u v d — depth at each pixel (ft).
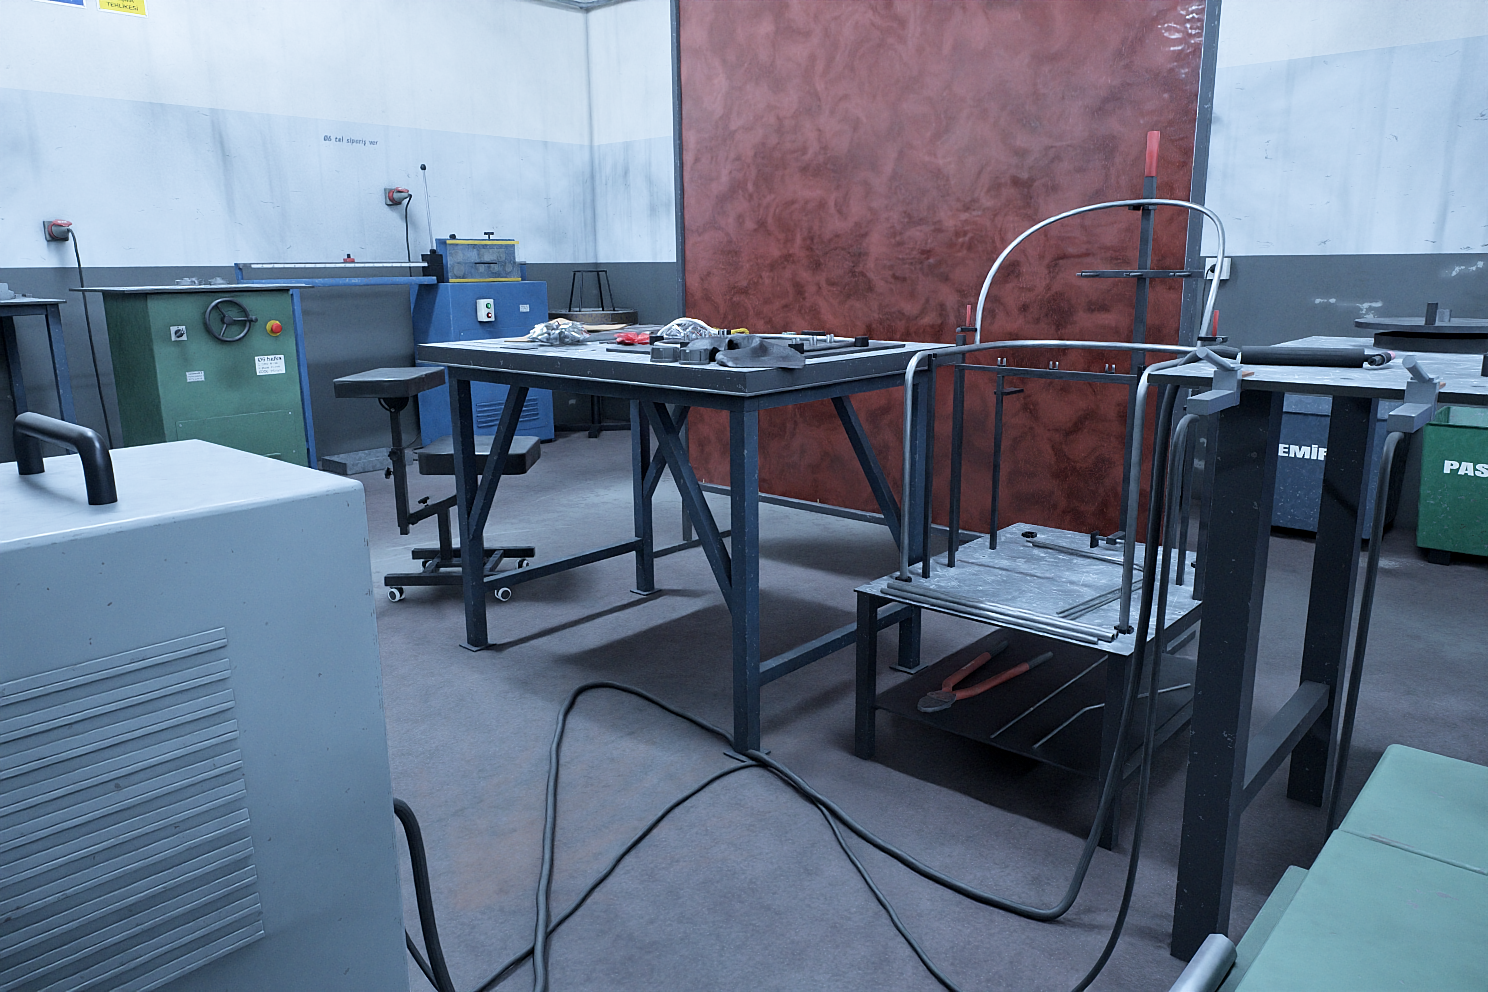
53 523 2.638
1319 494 11.793
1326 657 6.101
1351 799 6.363
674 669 8.501
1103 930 5.145
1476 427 10.667
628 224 20.805
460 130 18.848
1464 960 0.952
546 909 5.245
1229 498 4.415
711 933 5.152
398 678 8.371
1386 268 12.347
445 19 18.327
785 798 6.441
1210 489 6.256
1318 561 6.041
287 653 3.025
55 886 2.640
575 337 8.102
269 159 16.412
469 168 19.093
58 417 14.738
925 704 6.695
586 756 7.015
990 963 4.912
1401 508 12.670
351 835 3.265
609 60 20.371
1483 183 11.596
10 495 2.969
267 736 3.014
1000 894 5.445
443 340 17.660
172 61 15.193
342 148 17.265
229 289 12.609
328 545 3.073
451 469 9.998
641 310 20.981
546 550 12.070
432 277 17.332
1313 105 12.559
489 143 19.334
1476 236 11.720
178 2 15.145
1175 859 5.747
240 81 15.930
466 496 8.694
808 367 6.576
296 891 3.151
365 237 17.780
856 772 6.759
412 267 18.514
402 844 5.970
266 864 3.067
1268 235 13.129
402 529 10.602
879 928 5.178
